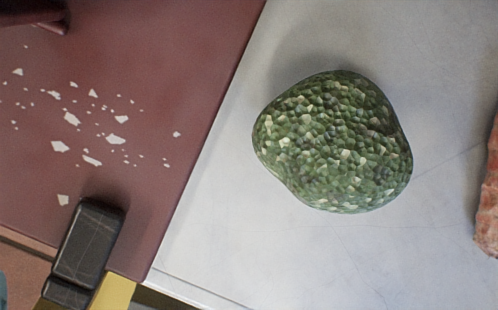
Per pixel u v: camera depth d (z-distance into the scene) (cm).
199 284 46.4
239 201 45.8
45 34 43.8
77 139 44.5
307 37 44.7
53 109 44.3
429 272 46.4
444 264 46.3
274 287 46.4
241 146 45.4
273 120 40.9
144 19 43.7
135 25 43.7
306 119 40.4
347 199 41.1
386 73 44.9
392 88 45.0
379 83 45.0
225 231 46.0
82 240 43.8
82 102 44.3
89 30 43.8
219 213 45.9
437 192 45.8
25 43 43.8
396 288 46.5
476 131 45.4
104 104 44.3
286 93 41.3
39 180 44.8
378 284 46.4
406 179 41.2
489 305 46.6
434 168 45.6
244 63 44.8
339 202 41.2
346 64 44.9
